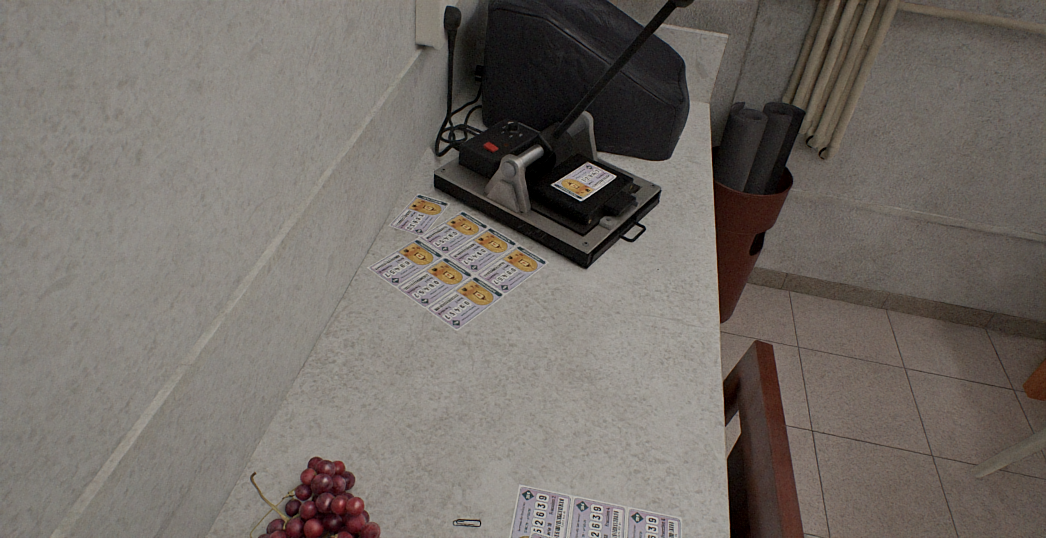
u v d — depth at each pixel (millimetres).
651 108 1360
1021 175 2047
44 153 437
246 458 821
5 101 401
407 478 828
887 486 1867
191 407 673
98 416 537
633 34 1510
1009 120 1956
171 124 559
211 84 604
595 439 896
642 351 1021
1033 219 2124
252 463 823
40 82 423
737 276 2131
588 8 1479
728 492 924
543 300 1084
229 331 720
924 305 2376
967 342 2332
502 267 1133
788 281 2417
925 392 2141
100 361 527
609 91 1346
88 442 531
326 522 730
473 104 1542
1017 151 2005
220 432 743
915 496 1852
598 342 1027
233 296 707
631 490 844
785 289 2441
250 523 767
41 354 466
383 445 859
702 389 977
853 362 2210
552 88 1361
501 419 905
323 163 883
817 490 1837
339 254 1004
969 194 2112
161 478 644
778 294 2427
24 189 427
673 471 870
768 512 788
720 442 911
